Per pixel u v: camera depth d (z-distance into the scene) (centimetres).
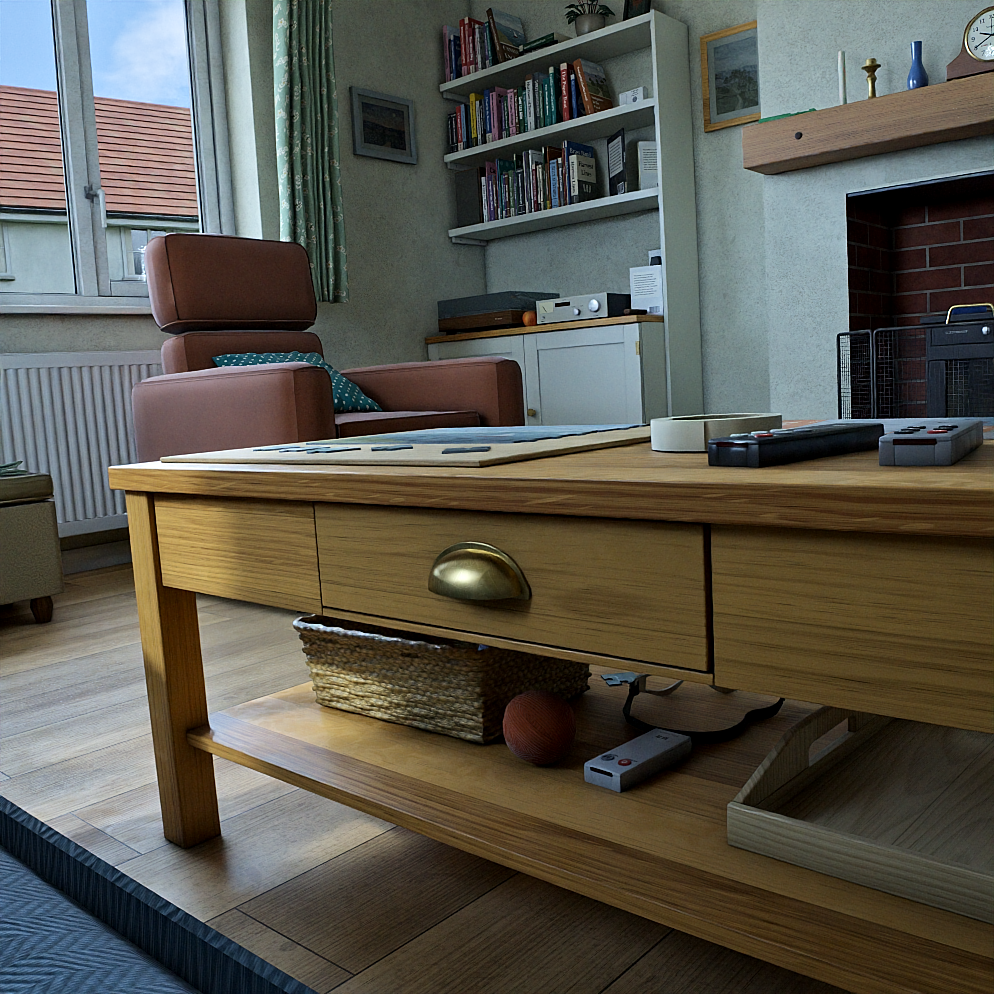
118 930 19.9
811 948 61.3
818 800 81.2
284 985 15.9
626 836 78.6
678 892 69.4
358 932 91.5
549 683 108.6
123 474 105.9
